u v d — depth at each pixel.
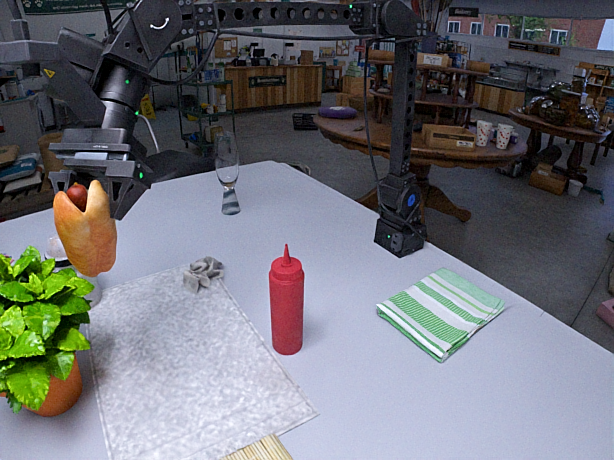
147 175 1.587
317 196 1.136
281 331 0.523
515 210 2.859
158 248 0.829
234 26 0.384
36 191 2.681
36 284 0.366
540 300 1.756
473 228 2.527
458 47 5.475
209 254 0.813
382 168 3.708
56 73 0.240
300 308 0.512
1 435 0.362
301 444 0.412
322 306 0.663
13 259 0.738
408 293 0.681
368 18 0.495
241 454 0.384
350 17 0.485
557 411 0.427
